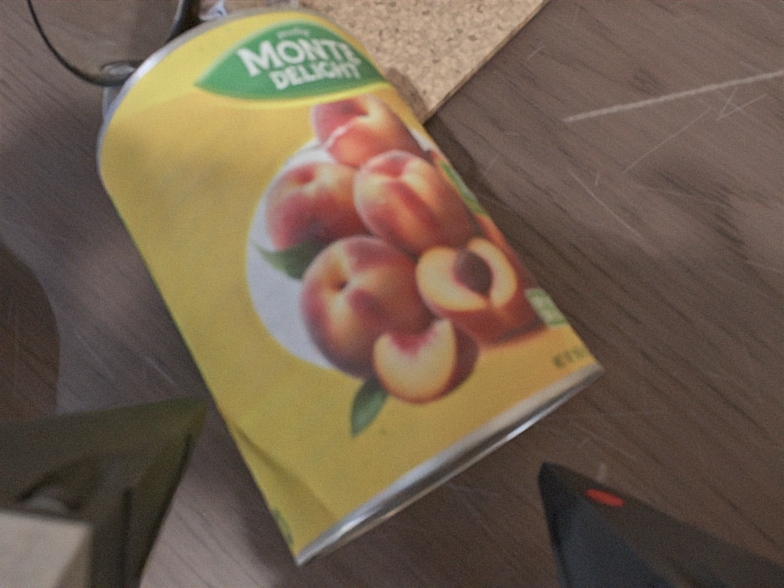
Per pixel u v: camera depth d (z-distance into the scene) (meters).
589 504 0.117
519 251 0.201
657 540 0.105
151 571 0.166
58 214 0.202
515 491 0.175
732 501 0.175
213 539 0.169
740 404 0.184
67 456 0.089
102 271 0.196
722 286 0.198
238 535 0.169
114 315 0.191
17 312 0.190
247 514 0.171
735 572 0.098
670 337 0.191
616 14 0.237
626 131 0.218
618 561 0.103
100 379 0.184
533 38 0.232
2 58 0.224
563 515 0.128
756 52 0.231
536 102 0.222
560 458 0.178
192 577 0.165
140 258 0.197
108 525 0.075
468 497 0.174
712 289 0.197
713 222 0.206
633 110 0.221
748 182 0.212
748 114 0.221
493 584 0.166
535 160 0.213
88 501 0.083
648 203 0.208
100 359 0.186
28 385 0.183
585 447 0.179
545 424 0.181
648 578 0.094
